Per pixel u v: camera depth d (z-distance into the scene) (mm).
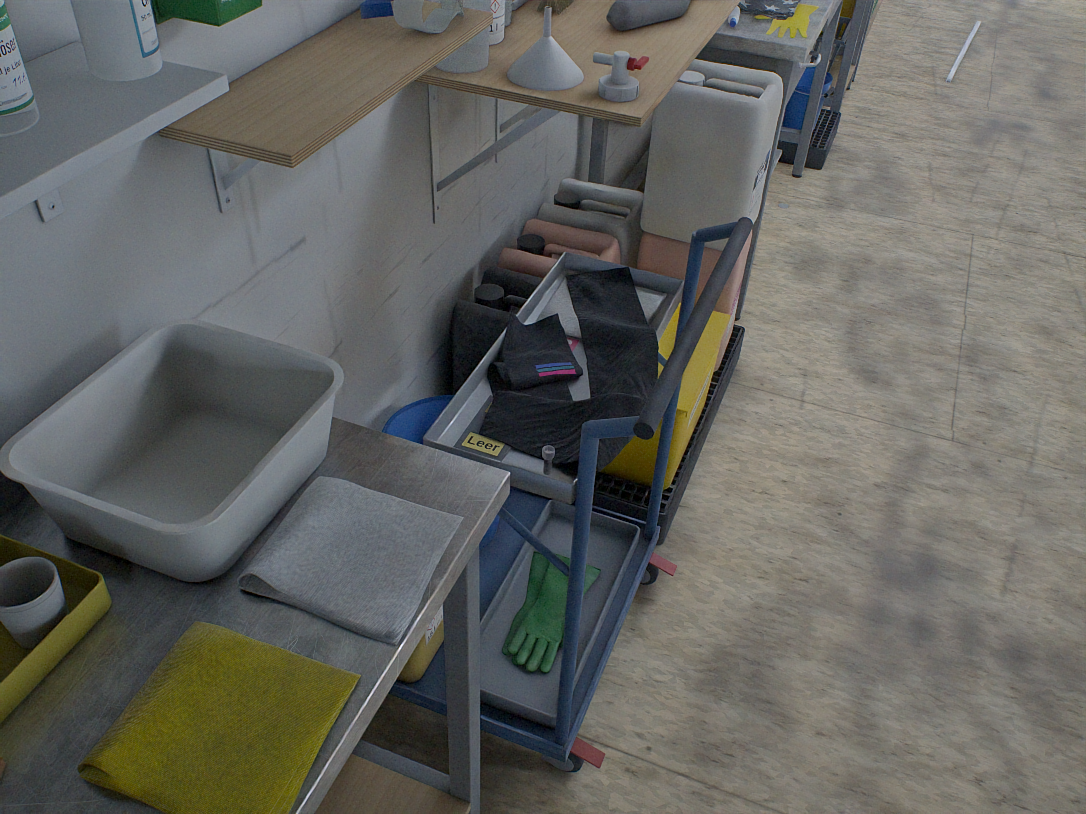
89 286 1186
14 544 1041
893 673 2055
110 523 1014
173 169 1270
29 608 938
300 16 1438
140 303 1280
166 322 1228
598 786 1830
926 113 4399
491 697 1787
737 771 1866
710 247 2412
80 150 865
